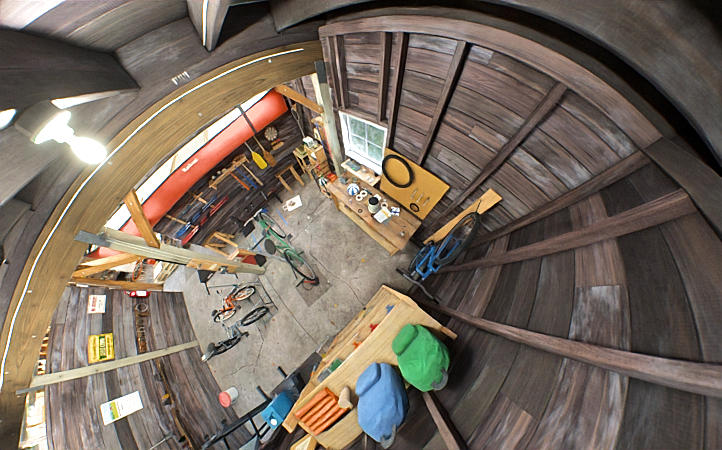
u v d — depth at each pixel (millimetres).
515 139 585
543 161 563
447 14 351
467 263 1314
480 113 691
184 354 1201
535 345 301
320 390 609
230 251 2683
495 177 926
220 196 2129
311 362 1361
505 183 885
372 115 1349
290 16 417
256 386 1471
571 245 391
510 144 628
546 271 491
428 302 1472
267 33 520
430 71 688
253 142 2114
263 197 2875
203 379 1163
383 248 2854
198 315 1897
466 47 429
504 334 460
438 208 1763
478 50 421
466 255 1635
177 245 2473
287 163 3122
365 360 726
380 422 312
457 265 1500
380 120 1269
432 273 2271
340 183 2450
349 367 700
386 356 740
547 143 487
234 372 1515
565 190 528
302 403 549
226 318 1911
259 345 1867
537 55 239
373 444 394
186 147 1090
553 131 424
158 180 930
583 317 211
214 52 391
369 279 2580
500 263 913
